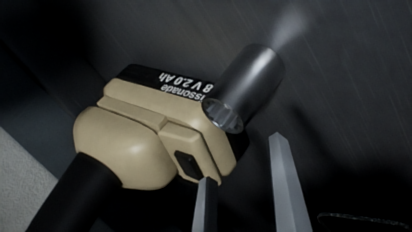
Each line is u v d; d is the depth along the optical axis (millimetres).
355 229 269
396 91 181
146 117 265
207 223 162
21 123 360
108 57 342
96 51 347
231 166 283
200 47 248
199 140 245
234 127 204
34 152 367
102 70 371
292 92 227
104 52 339
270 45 209
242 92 194
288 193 132
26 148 362
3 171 351
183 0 224
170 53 275
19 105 359
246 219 441
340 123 222
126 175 271
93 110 295
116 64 342
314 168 274
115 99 293
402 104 184
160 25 257
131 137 261
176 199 439
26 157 365
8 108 352
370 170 237
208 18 223
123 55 321
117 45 315
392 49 166
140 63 314
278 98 239
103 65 361
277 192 137
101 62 359
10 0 329
